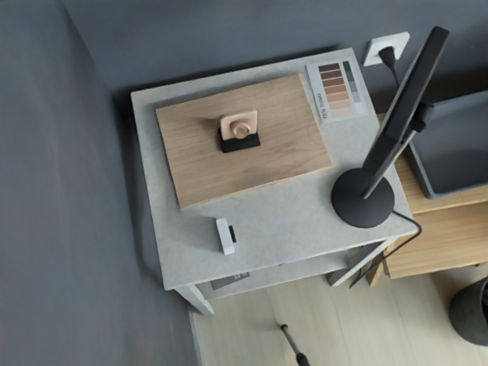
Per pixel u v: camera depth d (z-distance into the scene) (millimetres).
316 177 853
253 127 830
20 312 345
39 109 486
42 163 459
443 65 1147
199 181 839
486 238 1313
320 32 910
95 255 573
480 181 1121
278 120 877
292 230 822
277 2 803
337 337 1470
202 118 880
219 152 857
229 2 777
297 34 899
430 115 544
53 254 436
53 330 397
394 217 828
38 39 535
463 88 1296
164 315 990
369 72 1097
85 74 740
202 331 1479
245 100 891
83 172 601
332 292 1515
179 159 853
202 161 852
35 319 367
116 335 588
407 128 508
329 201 838
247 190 837
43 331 377
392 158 655
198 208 836
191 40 845
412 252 1302
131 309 700
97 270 567
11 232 359
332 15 870
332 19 881
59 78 586
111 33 782
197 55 889
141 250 889
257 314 1494
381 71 1105
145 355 726
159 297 976
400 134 479
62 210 488
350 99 902
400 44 994
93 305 522
